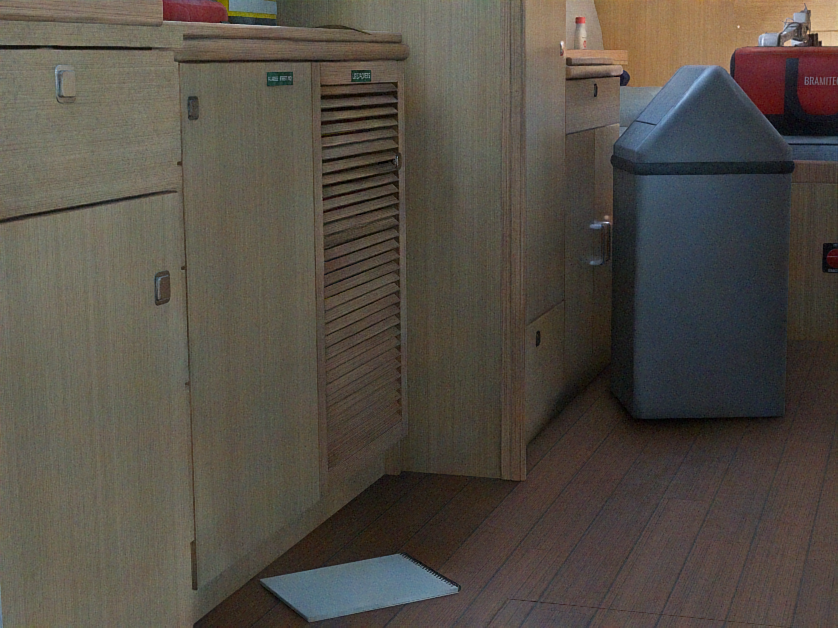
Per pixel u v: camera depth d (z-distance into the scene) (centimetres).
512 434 316.5
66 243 139.0
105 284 146.1
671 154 355.4
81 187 141.1
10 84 129.3
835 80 476.7
